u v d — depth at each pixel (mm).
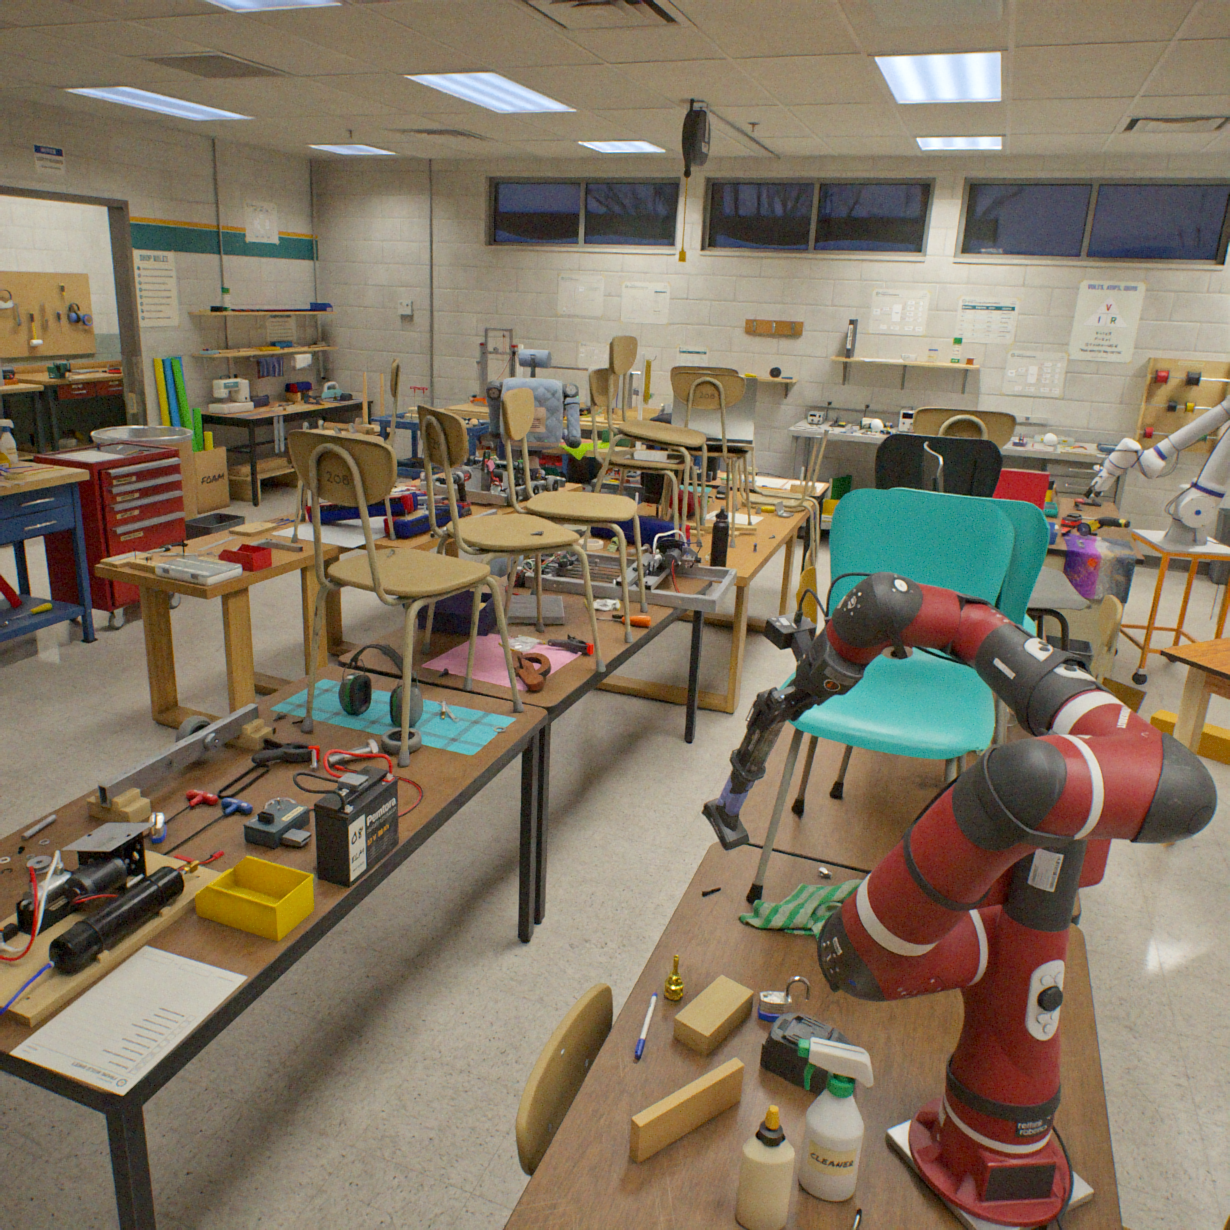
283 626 5598
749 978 1742
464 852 3456
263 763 2415
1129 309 7241
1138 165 7000
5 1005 1556
